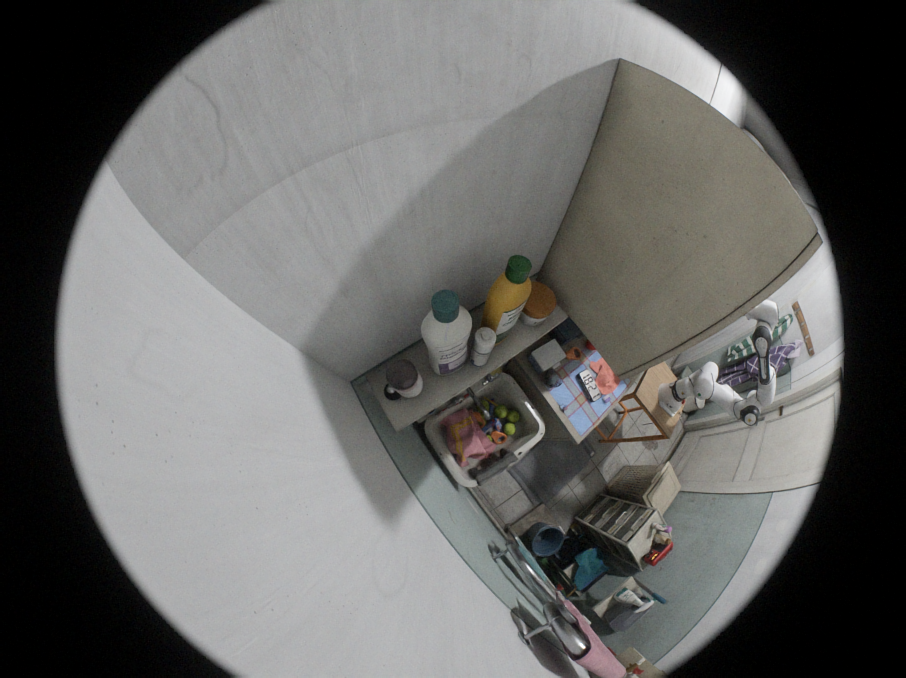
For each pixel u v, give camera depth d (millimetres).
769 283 97
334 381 394
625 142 200
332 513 158
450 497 717
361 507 209
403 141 156
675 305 288
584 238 406
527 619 293
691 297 250
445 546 334
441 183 221
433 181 214
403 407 484
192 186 71
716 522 481
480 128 175
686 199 175
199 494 56
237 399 131
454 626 137
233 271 154
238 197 109
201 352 108
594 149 255
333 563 110
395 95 112
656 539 724
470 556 401
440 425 1161
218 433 95
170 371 72
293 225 166
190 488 52
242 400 136
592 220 361
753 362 816
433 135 163
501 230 357
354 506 199
